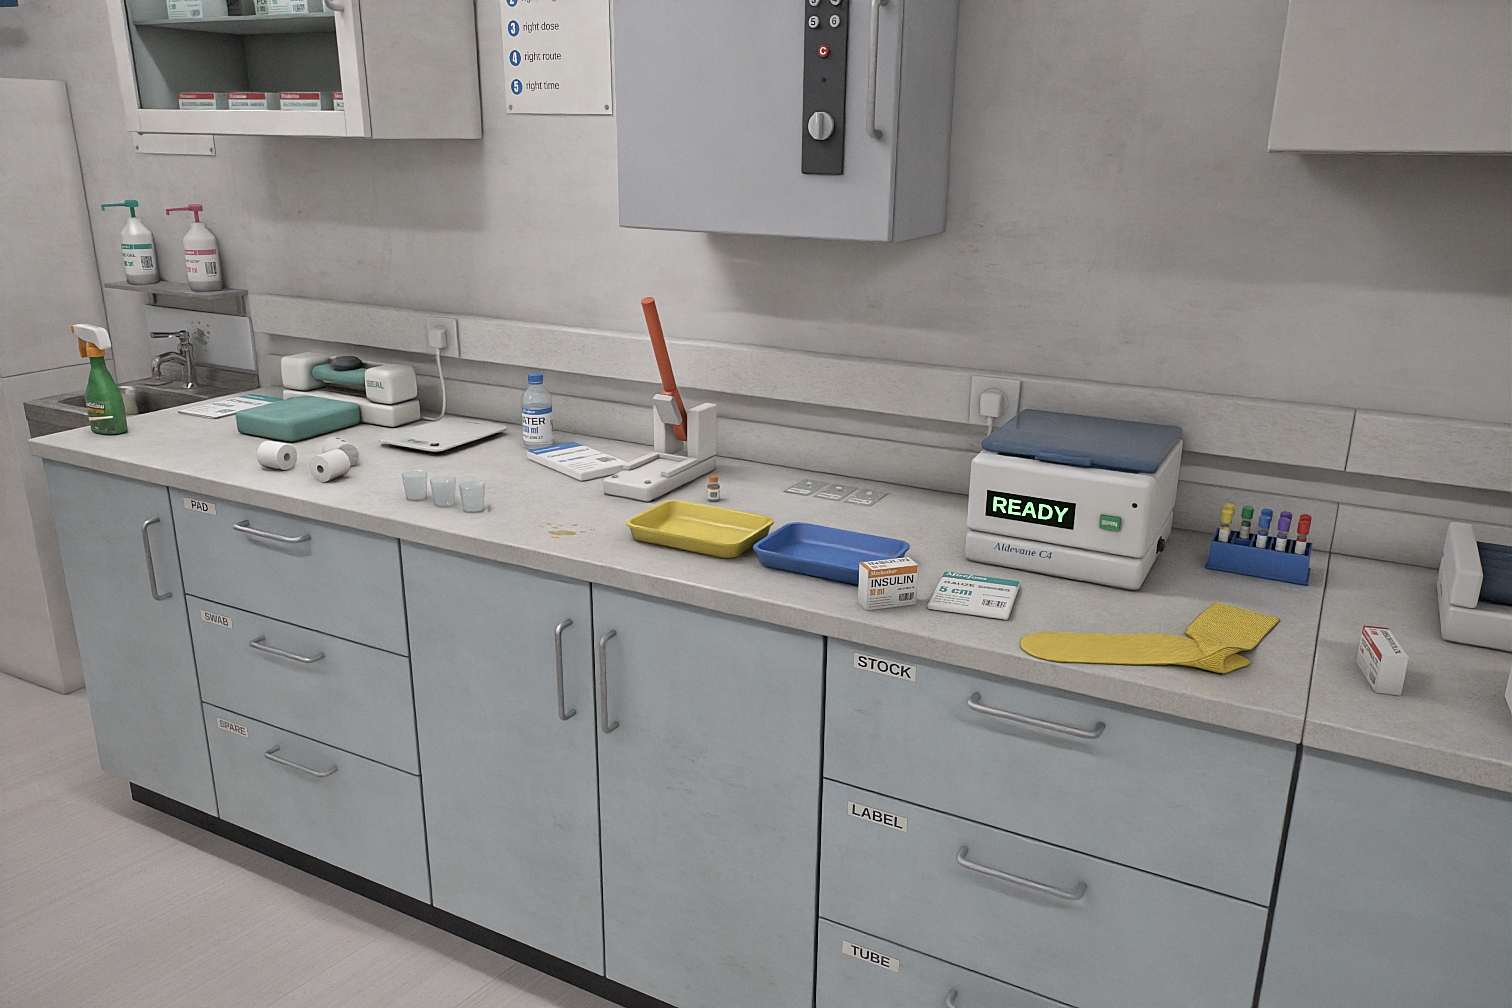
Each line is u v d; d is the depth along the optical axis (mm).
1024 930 1552
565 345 2344
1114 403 1846
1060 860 1496
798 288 2113
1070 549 1650
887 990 1693
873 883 1652
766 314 2160
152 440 2350
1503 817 1228
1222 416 1773
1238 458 1827
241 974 2146
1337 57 1341
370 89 2076
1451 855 1264
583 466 2136
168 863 2466
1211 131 1719
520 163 2335
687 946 1868
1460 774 1218
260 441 2351
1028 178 1864
